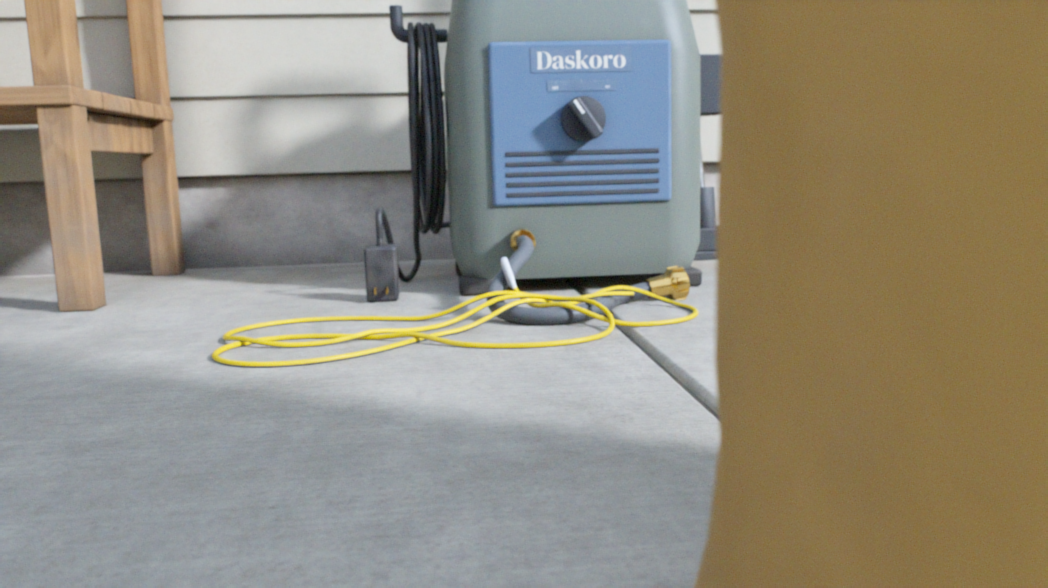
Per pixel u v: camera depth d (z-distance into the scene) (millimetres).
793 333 154
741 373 184
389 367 636
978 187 80
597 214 958
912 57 90
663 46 933
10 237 1286
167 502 387
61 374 643
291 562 325
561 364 631
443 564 320
